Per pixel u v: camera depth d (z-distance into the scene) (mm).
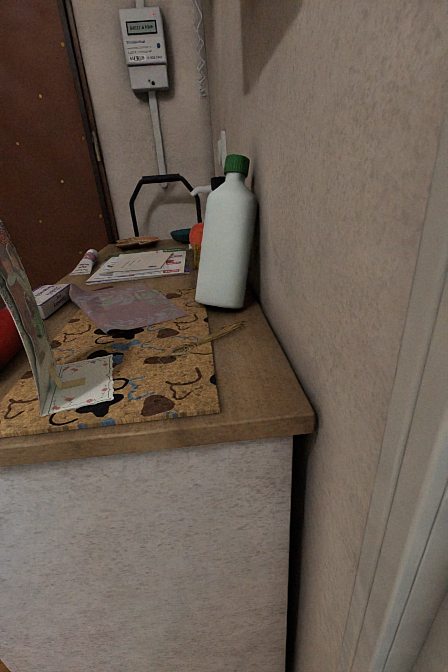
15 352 358
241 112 480
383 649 161
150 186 1233
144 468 264
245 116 450
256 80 358
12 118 1078
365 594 169
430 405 102
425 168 111
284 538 319
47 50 1010
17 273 245
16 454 241
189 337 370
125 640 382
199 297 438
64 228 1238
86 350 359
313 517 302
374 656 165
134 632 376
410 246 123
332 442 231
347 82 158
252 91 386
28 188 1169
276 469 276
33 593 328
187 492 280
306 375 279
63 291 520
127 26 984
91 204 1215
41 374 262
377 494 144
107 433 242
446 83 98
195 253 654
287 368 304
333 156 183
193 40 1056
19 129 1096
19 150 1123
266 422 245
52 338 406
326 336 222
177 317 424
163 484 274
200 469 270
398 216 129
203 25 1041
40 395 252
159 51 1016
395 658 167
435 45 101
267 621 387
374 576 159
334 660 278
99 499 276
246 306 457
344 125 166
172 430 243
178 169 1215
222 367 314
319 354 240
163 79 1055
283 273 325
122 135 1155
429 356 101
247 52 392
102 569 319
